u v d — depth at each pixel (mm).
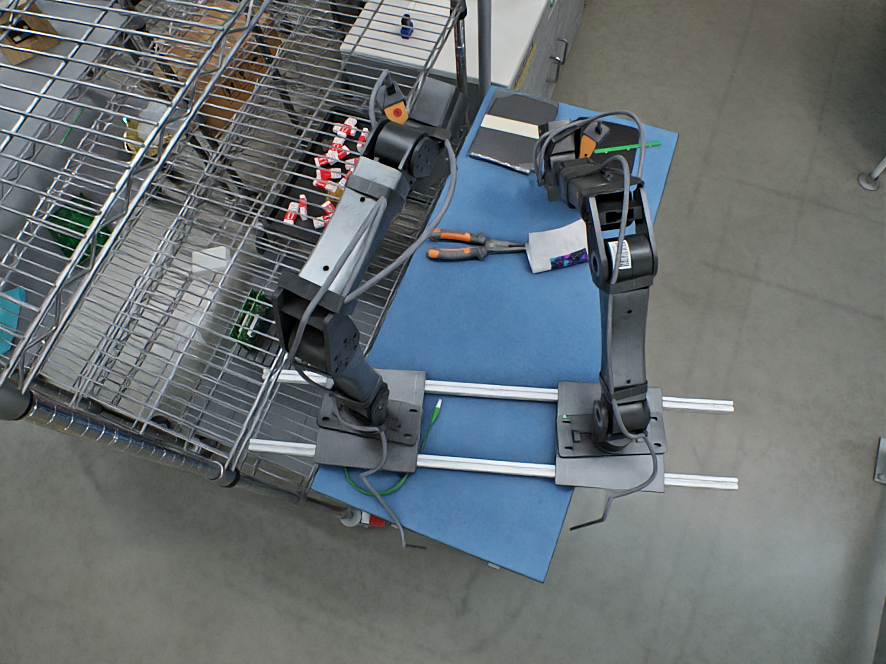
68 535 1939
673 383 1951
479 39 1331
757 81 2359
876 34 2409
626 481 1007
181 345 2152
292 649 1762
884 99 2284
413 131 672
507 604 1760
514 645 1718
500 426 1086
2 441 2080
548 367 1117
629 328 842
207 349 2137
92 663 1787
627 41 2484
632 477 1009
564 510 1025
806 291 2023
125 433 619
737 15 2496
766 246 2095
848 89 2313
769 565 1729
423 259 1219
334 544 1863
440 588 1792
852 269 2037
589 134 1048
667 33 2485
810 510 1772
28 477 2023
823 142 2231
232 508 1929
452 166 668
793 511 1776
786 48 2411
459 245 1223
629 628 1706
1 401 443
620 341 854
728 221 2143
